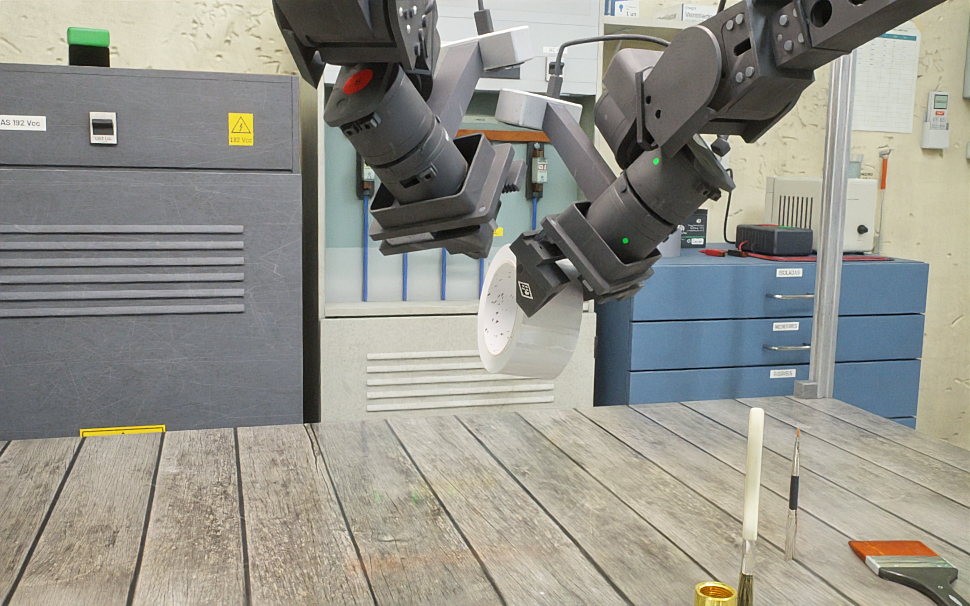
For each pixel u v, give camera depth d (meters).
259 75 1.433
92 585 0.833
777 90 0.574
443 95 0.669
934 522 1.026
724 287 1.872
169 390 1.400
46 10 1.939
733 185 0.652
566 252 0.664
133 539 0.936
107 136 1.379
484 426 1.368
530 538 0.959
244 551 0.913
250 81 1.431
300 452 1.227
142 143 1.401
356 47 0.573
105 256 1.350
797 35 0.544
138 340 1.378
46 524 0.969
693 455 1.249
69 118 1.369
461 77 0.674
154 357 1.388
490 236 0.660
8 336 1.329
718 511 1.046
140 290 1.369
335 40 0.554
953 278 2.656
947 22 2.536
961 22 2.548
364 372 1.757
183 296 1.384
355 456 1.215
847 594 0.846
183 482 1.104
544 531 0.978
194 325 1.397
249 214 1.397
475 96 1.849
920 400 2.682
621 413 1.456
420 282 1.870
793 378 1.945
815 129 2.470
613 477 1.154
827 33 0.524
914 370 2.026
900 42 2.503
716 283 1.866
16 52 1.934
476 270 1.898
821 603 0.828
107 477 1.116
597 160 0.703
